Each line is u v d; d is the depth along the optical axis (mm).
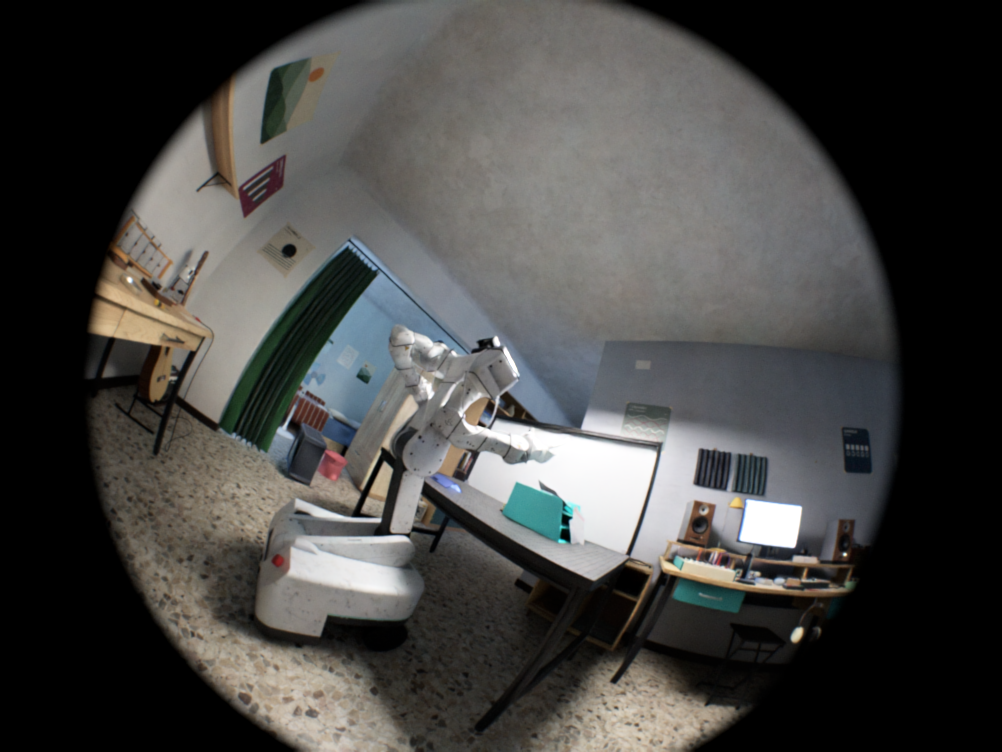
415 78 657
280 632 273
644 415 1906
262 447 1452
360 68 387
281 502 1083
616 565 672
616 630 973
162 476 330
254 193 749
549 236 1746
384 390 3168
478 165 1334
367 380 4368
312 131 694
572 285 2132
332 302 1854
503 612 1167
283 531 501
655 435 1754
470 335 3049
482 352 879
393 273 2214
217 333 1036
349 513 1638
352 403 4169
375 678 345
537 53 419
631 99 521
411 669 459
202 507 470
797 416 912
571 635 1011
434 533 1773
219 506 581
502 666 624
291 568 374
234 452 1096
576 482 1441
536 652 387
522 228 1778
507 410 3396
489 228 1903
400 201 1867
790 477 799
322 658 314
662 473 1559
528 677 339
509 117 905
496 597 1362
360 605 471
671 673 487
